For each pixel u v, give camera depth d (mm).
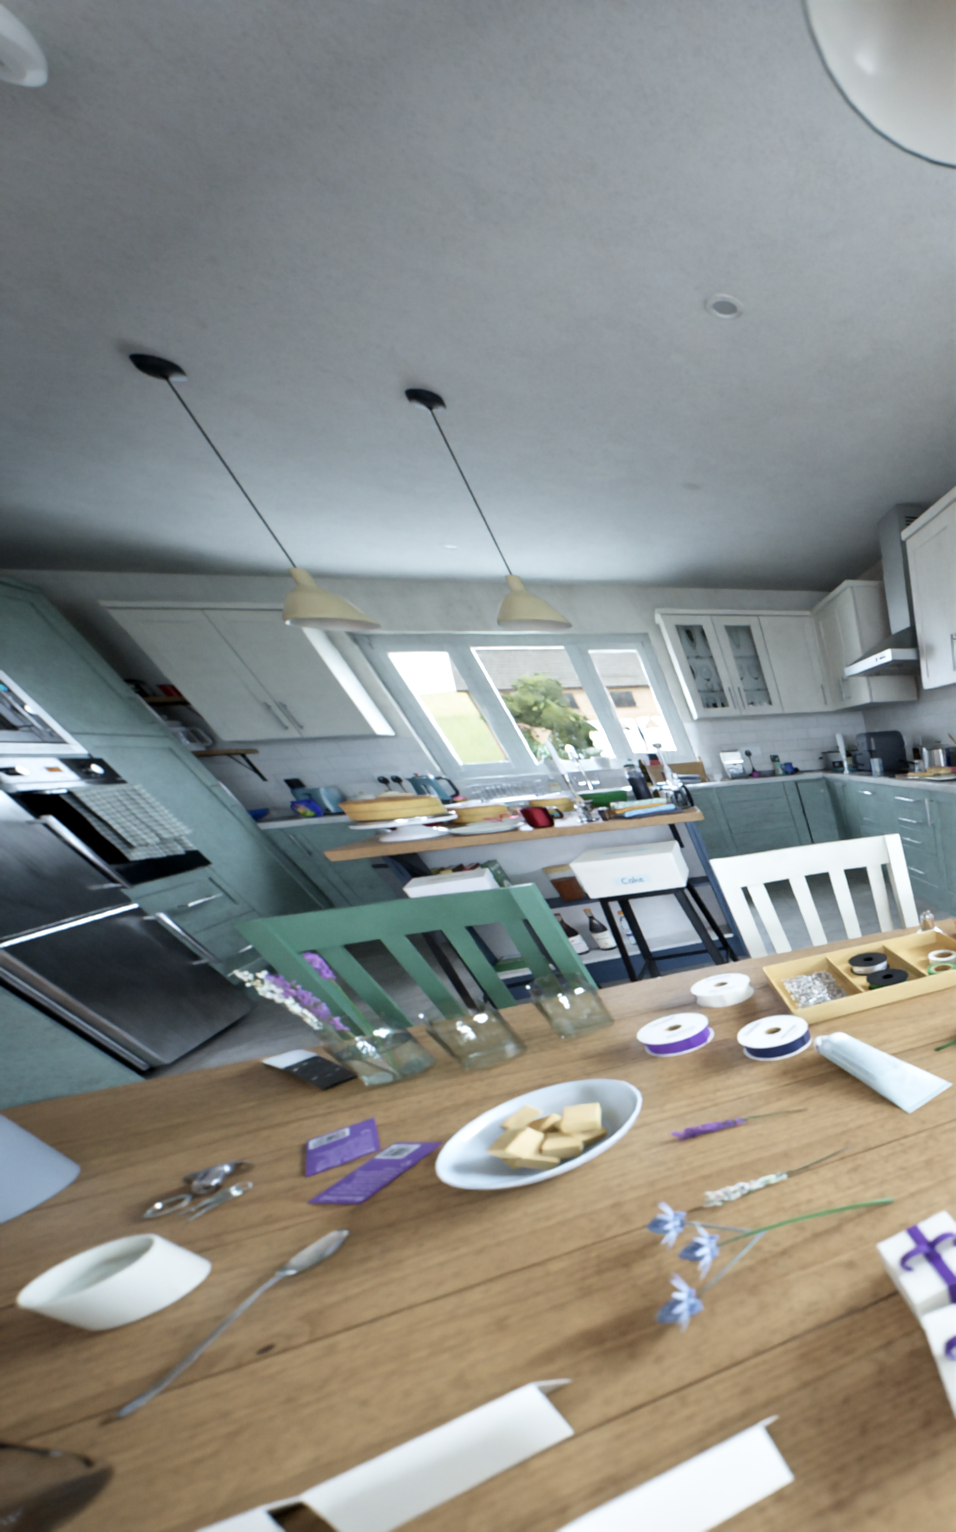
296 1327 368
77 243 1084
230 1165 507
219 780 3234
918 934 935
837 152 1014
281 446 1788
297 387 1524
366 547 2631
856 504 2535
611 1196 459
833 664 3775
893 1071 579
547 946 1031
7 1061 1751
